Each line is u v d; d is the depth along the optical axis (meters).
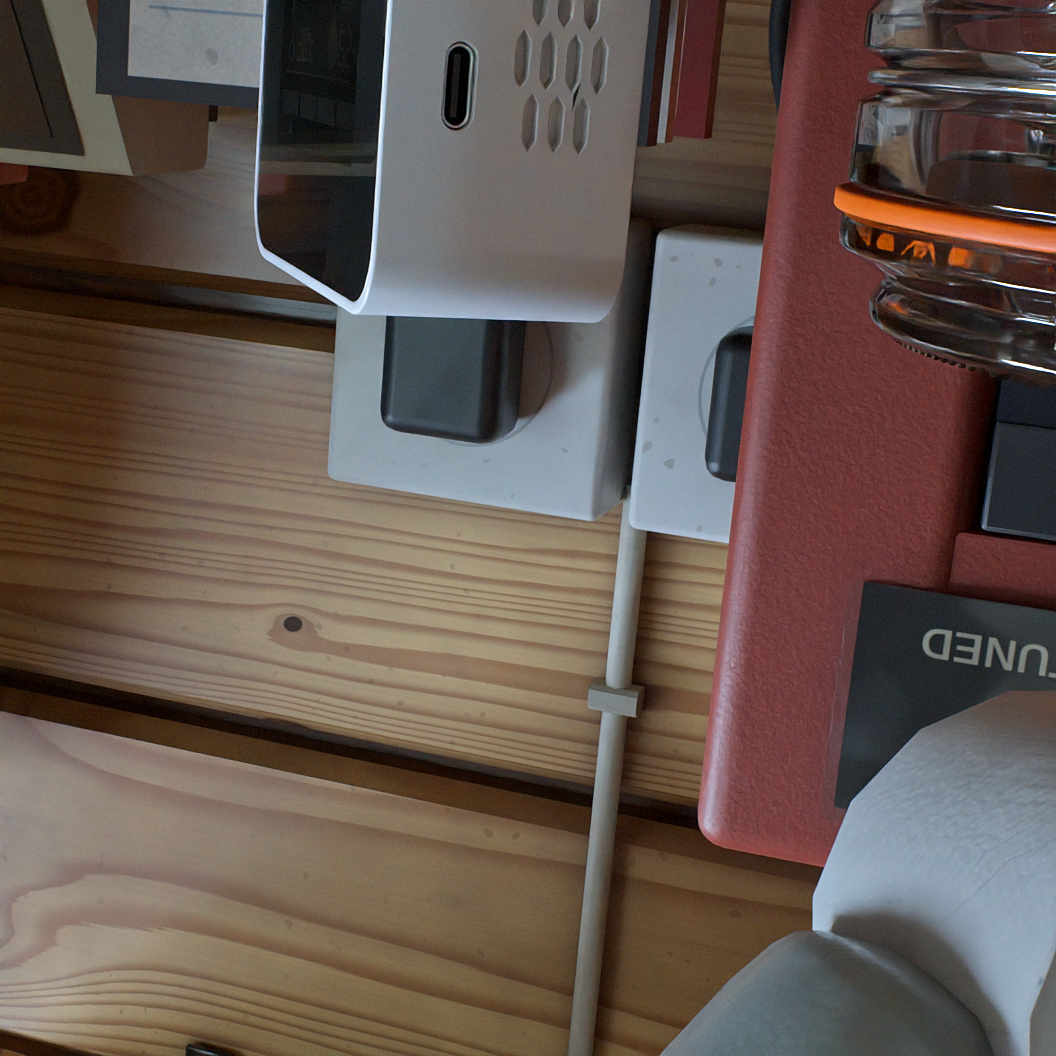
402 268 0.205
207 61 0.327
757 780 0.337
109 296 0.613
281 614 0.602
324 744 0.624
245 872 0.627
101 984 0.656
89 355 0.605
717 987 0.580
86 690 0.653
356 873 0.613
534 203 0.208
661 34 0.308
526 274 0.210
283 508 0.594
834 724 0.331
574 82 0.207
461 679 0.586
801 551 0.326
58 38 0.424
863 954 0.052
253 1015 0.638
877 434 0.318
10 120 0.446
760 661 0.333
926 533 0.319
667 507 0.519
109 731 0.634
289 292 0.583
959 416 0.314
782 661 0.331
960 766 0.056
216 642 0.612
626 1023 0.593
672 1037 0.589
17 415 0.618
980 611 0.319
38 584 0.629
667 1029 0.589
